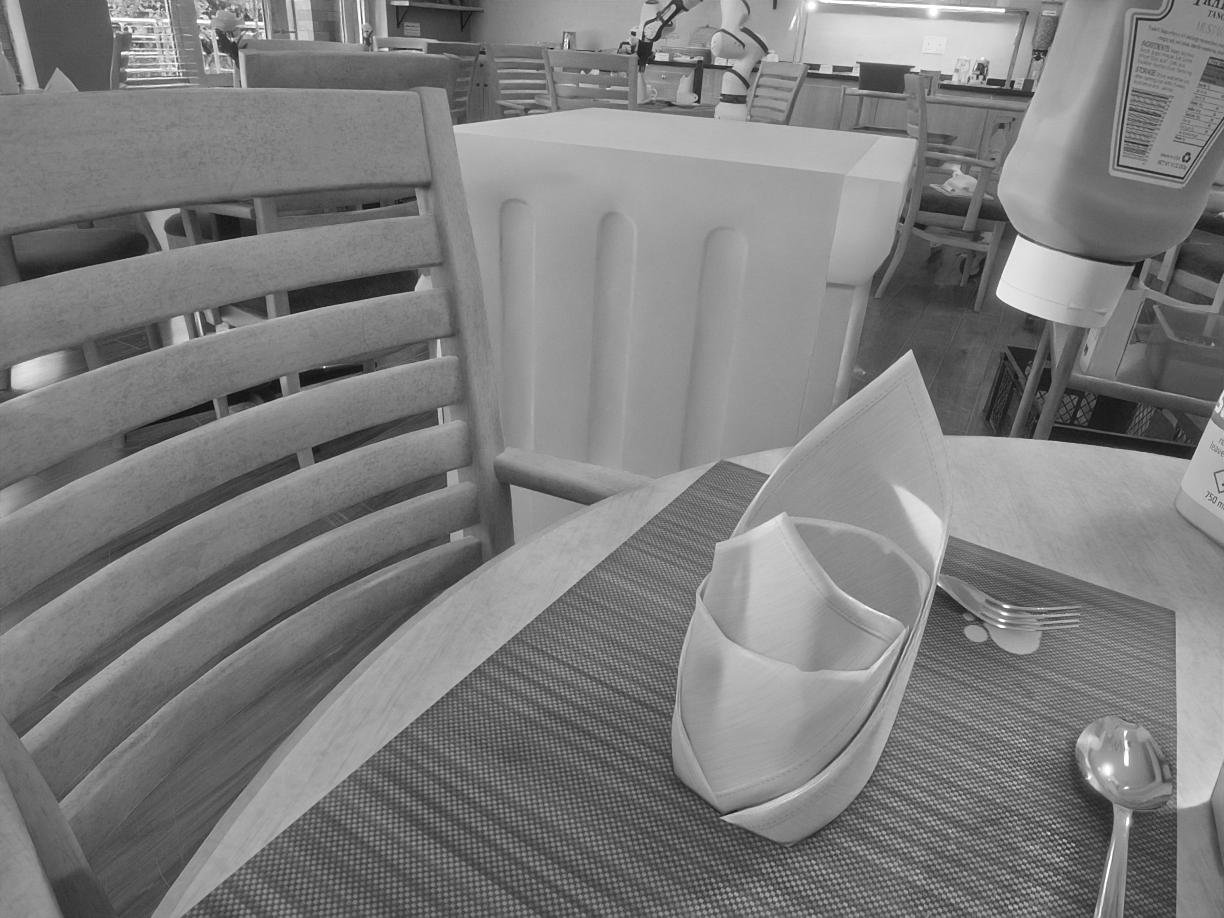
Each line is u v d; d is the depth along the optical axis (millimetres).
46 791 413
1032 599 452
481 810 309
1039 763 344
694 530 497
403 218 603
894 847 304
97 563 1568
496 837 299
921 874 294
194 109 486
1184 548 512
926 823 314
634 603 429
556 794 318
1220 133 250
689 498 532
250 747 1193
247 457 540
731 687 286
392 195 1717
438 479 1944
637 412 1145
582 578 447
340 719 346
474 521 698
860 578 359
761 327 1022
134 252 2035
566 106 3601
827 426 340
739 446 1109
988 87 4813
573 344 1136
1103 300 273
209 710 539
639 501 527
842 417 339
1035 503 554
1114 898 276
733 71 3327
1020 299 284
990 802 324
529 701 362
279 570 571
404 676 372
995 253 3389
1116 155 249
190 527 511
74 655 442
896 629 288
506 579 443
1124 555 500
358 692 361
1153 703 381
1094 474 600
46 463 425
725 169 953
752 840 304
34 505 424
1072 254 274
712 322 1047
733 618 280
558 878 285
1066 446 642
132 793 486
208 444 515
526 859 291
